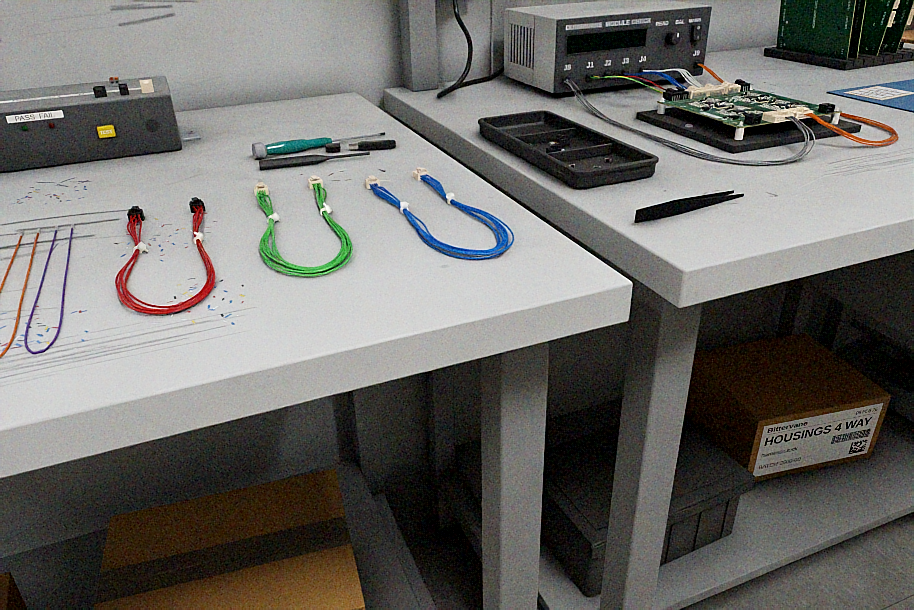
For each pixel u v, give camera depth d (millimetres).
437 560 1322
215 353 392
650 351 574
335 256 502
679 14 929
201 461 1190
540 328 440
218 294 455
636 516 652
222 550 870
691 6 941
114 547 880
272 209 582
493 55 1067
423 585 1080
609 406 1429
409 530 1389
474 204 587
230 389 376
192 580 831
